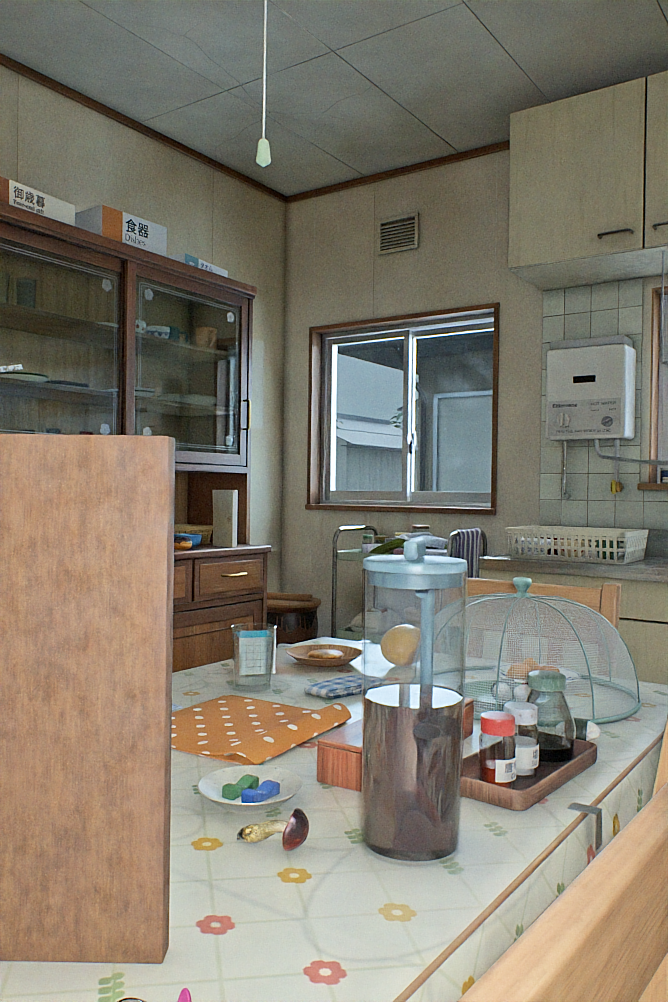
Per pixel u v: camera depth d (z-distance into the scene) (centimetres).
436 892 61.4
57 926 51.5
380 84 273.2
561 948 31.5
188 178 327.3
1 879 51.5
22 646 51.3
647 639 234.1
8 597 51.3
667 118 248.1
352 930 55.9
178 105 290.1
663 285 255.4
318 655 140.9
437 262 334.0
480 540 309.2
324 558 367.0
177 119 301.0
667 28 238.2
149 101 287.4
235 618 293.7
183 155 324.8
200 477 324.2
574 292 300.4
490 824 74.2
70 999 47.9
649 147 251.1
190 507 327.4
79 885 51.5
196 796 80.0
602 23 236.1
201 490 323.8
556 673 91.4
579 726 97.3
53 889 51.5
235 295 303.3
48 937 51.5
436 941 54.7
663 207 248.7
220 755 91.9
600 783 85.2
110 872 51.4
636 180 253.4
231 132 311.3
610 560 248.8
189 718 104.8
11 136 261.9
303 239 373.9
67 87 277.5
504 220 317.0
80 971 50.7
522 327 312.7
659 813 44.6
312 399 370.8
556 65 259.5
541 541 264.0
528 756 84.8
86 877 51.5
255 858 66.6
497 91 276.8
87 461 51.2
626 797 88.5
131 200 303.2
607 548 248.7
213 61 260.0
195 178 330.5
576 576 246.3
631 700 120.1
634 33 241.0
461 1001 27.8
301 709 109.7
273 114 296.0
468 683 121.6
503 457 317.2
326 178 355.5
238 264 352.9
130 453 51.2
